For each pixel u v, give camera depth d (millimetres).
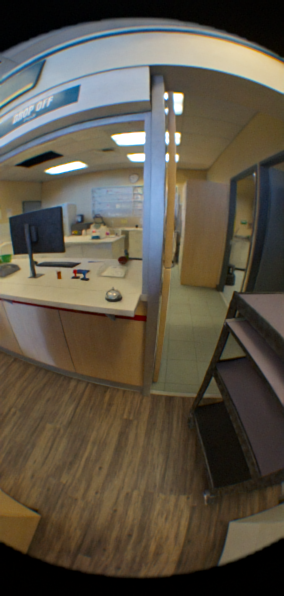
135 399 1264
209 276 3260
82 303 810
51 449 789
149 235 770
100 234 2688
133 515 416
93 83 337
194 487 578
